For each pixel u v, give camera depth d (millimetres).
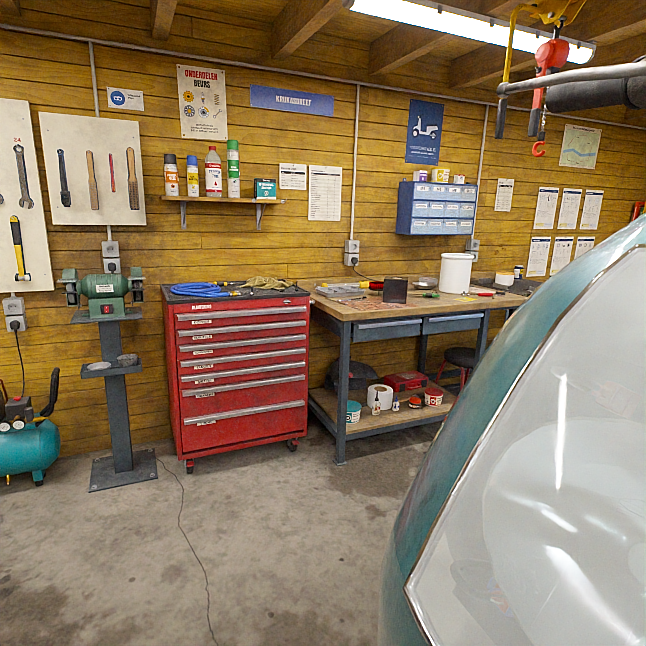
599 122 3369
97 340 2291
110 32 1985
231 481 2201
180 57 2126
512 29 1439
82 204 2070
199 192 2313
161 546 1771
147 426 2517
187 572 1649
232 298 2040
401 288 2328
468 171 2983
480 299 2534
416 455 2481
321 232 2673
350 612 1504
